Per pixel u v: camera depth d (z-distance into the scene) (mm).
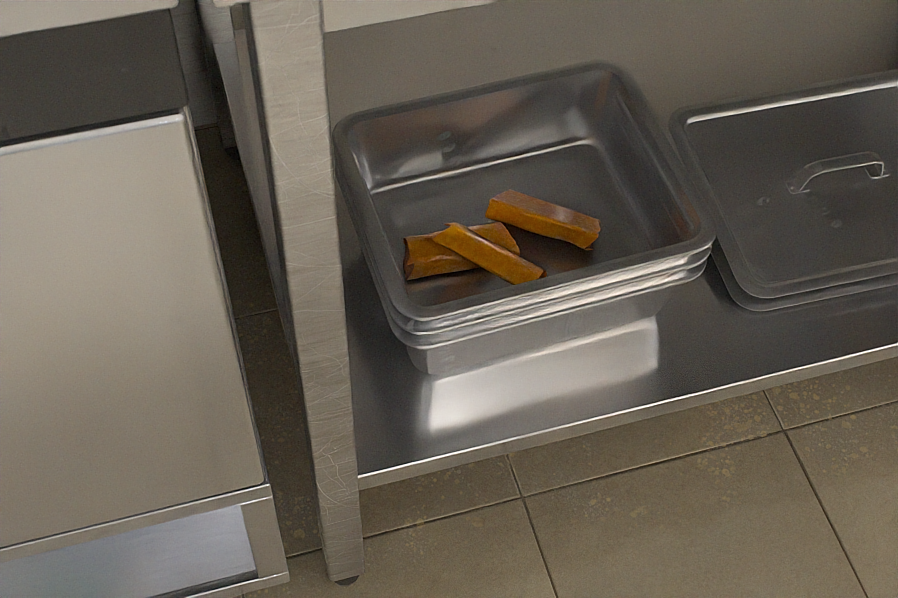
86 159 669
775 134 1382
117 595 1157
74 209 698
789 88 1413
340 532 1206
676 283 1182
